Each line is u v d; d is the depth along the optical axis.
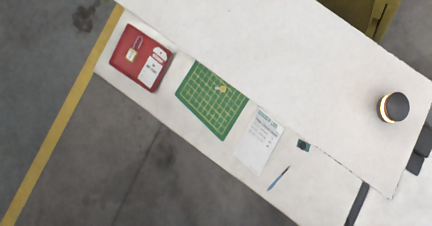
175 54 2.085
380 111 1.214
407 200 2.001
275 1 1.329
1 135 2.912
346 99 1.291
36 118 2.928
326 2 2.302
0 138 2.909
